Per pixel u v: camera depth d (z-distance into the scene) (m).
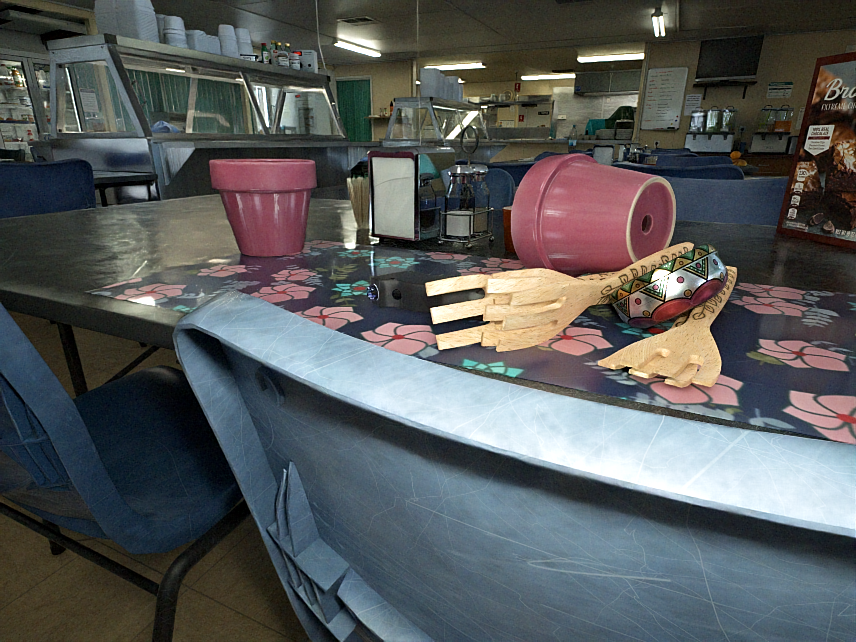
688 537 0.170
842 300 0.512
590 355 0.378
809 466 0.128
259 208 0.659
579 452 0.140
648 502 0.168
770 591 0.170
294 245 0.709
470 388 0.166
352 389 0.169
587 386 0.330
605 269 0.520
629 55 8.560
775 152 6.962
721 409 0.302
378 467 0.234
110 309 0.480
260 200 0.654
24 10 5.616
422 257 0.696
